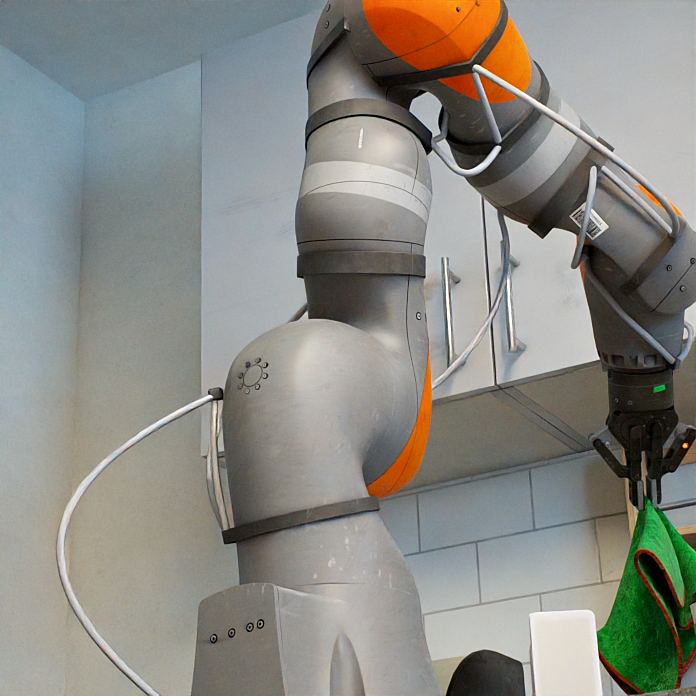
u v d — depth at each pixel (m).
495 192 1.826
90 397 3.159
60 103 3.359
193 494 2.957
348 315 1.701
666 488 2.495
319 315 1.726
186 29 3.208
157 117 3.313
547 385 2.330
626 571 2.009
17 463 2.989
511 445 2.549
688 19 2.360
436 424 2.455
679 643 1.888
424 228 1.706
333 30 1.751
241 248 2.645
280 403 1.564
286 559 1.533
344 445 1.564
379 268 1.661
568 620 1.904
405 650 1.513
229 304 2.620
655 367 1.938
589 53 2.427
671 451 2.001
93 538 3.041
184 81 3.307
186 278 3.134
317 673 1.463
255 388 1.580
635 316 1.897
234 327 2.599
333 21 1.758
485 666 2.322
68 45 3.245
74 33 3.209
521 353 2.319
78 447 3.133
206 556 2.898
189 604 2.883
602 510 2.535
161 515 2.978
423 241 1.707
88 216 3.321
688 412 2.446
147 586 2.942
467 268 2.412
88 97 3.416
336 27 1.746
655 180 2.301
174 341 3.098
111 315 3.201
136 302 3.179
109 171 3.332
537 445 2.553
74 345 3.212
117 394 3.127
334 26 1.755
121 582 2.975
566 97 2.422
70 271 3.256
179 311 3.116
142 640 2.909
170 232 3.194
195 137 3.242
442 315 2.407
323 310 1.721
